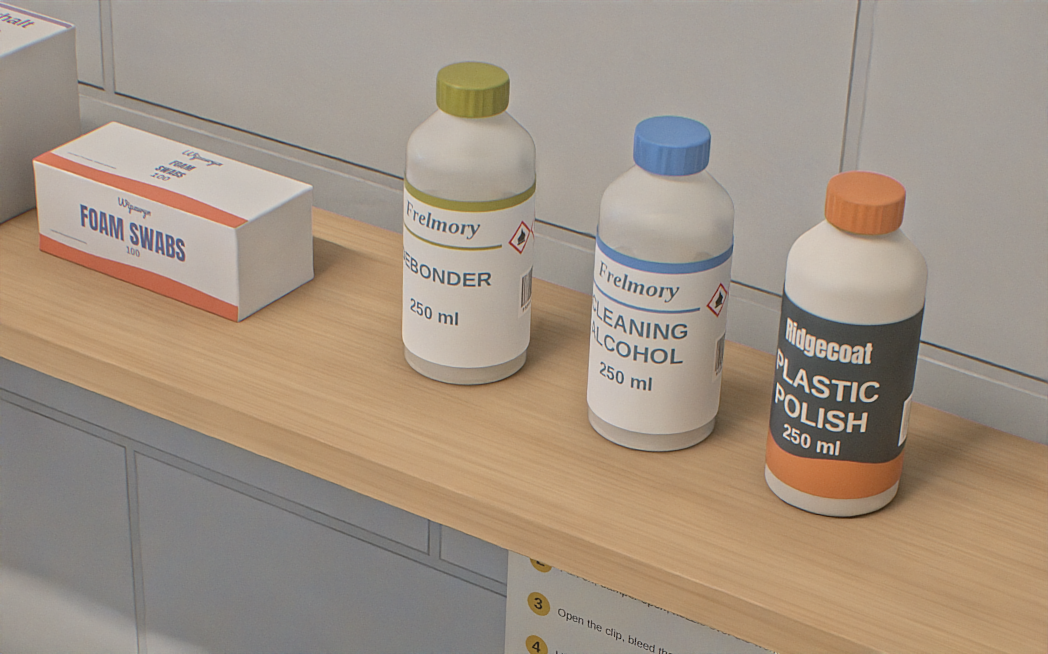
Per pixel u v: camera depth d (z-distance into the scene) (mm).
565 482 1025
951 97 1045
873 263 949
